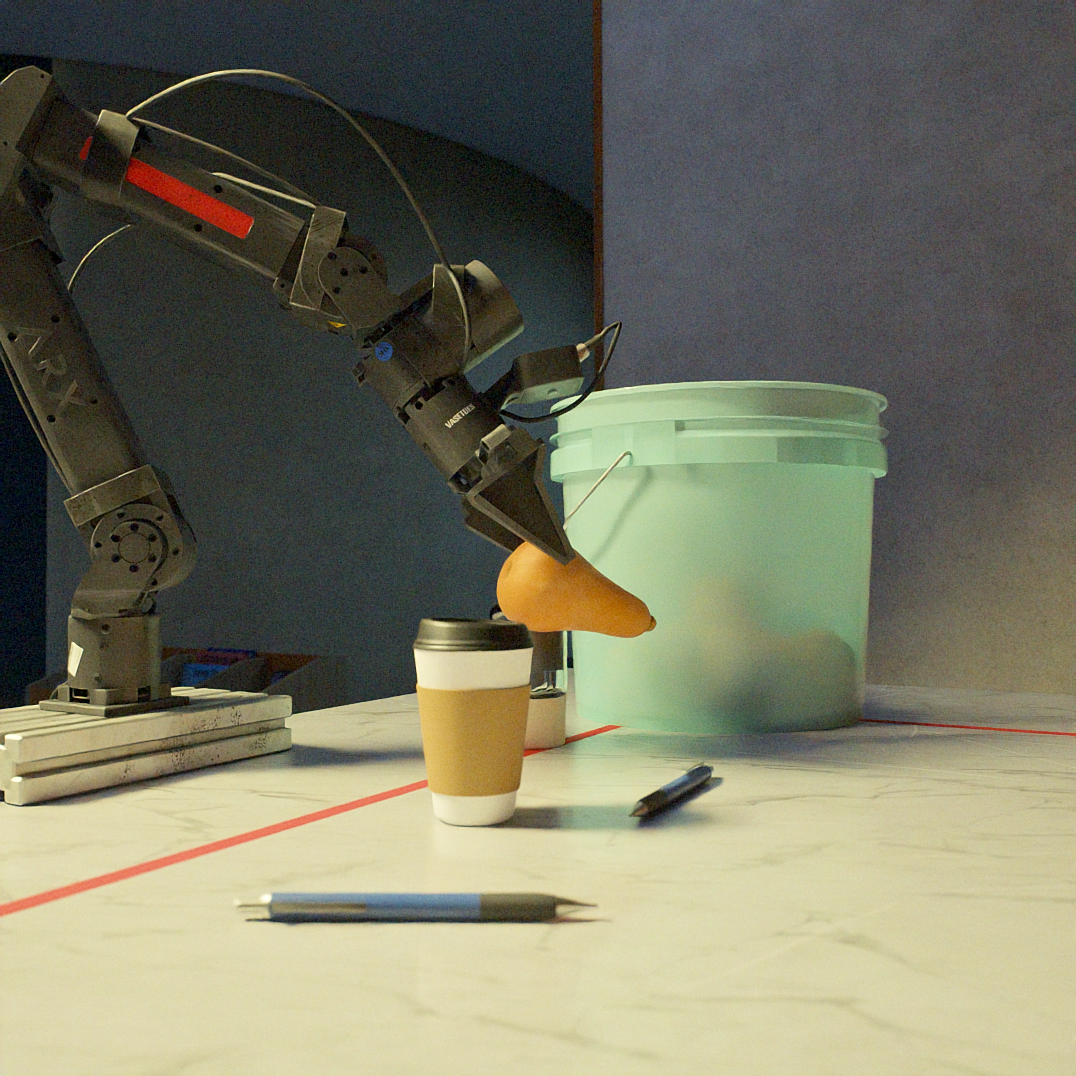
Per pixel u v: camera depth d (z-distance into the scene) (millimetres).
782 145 2120
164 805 618
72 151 719
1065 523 1852
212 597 4139
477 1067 296
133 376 4045
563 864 496
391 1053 305
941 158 1967
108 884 466
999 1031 316
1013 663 1890
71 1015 330
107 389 729
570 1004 338
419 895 418
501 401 764
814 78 2089
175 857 508
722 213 2181
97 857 508
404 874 481
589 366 5813
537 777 696
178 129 4124
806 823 571
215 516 4150
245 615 4194
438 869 488
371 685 4476
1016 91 1903
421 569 4648
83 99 4010
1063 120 1864
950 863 493
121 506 715
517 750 573
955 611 1941
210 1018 328
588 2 3616
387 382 753
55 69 3986
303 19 3720
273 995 346
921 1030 318
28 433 3935
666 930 406
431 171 4726
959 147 1951
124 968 369
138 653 720
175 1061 300
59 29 3772
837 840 536
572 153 4967
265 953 383
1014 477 1895
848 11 2057
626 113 2295
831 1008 334
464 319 752
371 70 4114
